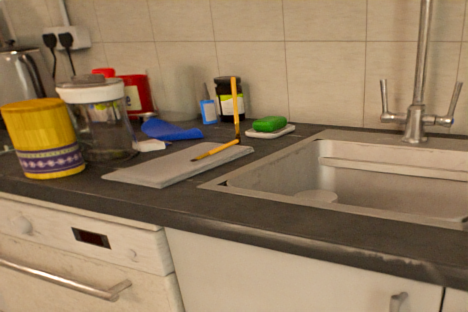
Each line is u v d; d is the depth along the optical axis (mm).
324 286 667
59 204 802
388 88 1048
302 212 657
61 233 875
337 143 1016
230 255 725
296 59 1111
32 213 885
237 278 747
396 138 1011
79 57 1423
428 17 849
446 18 922
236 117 976
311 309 706
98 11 1298
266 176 886
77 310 1023
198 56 1230
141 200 714
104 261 870
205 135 1090
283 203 690
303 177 1010
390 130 1087
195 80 1275
